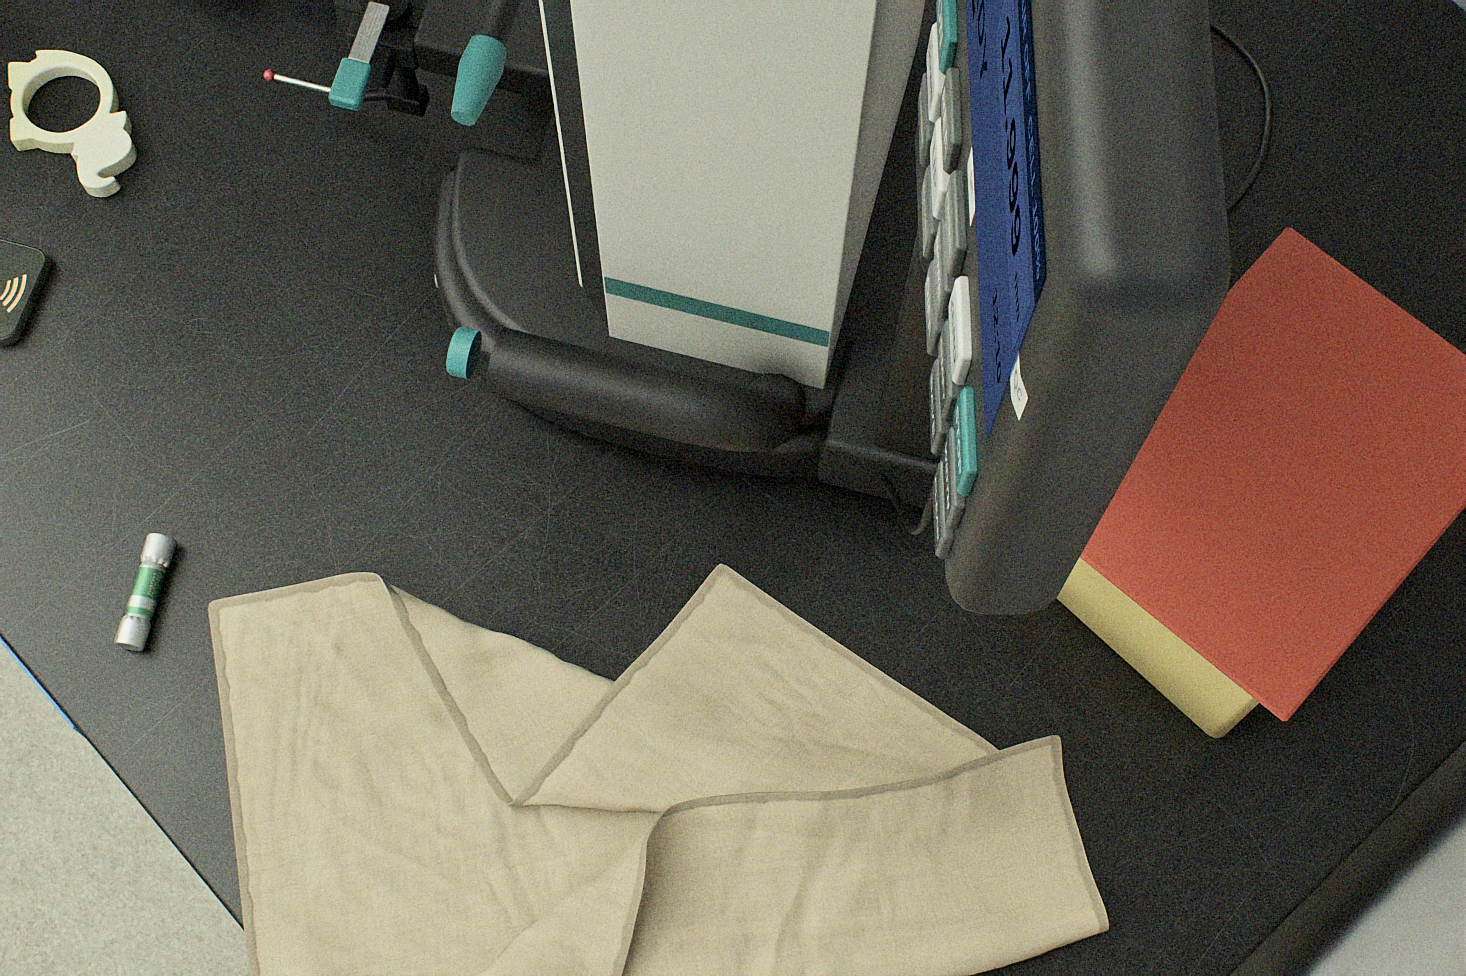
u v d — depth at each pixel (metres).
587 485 0.967
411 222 1.013
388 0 0.925
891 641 0.943
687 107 0.709
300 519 0.959
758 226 0.779
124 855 1.772
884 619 0.946
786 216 0.765
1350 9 1.064
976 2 0.526
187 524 0.957
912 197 0.944
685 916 0.894
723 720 0.919
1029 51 0.439
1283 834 0.915
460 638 0.922
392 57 0.930
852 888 0.901
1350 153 1.035
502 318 0.921
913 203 0.943
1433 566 0.959
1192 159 0.401
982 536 0.538
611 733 0.909
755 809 0.898
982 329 0.512
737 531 0.960
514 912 0.896
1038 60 0.429
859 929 0.889
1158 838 0.913
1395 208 1.024
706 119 0.714
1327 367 0.897
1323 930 1.015
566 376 0.833
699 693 0.926
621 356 0.843
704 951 0.885
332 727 0.923
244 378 0.983
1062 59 0.413
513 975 0.877
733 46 0.665
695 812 0.899
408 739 0.922
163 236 1.009
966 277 0.543
